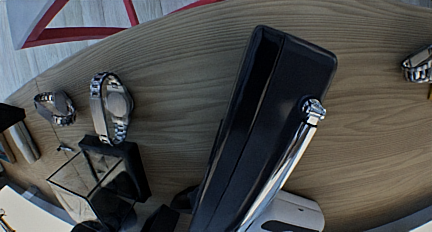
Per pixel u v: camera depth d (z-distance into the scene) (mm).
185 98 184
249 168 82
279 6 133
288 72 62
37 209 356
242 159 81
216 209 99
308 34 139
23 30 190
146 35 162
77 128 234
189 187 235
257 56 61
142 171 238
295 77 62
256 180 85
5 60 1145
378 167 181
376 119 157
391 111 149
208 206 99
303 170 199
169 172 233
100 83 148
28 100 238
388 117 152
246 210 96
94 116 160
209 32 153
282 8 134
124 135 201
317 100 60
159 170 235
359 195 205
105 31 477
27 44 231
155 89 185
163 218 244
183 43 161
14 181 533
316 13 129
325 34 135
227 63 163
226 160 82
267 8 136
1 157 408
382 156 173
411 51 116
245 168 83
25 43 222
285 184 212
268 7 136
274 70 63
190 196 218
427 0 451
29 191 406
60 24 903
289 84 63
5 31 985
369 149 173
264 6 136
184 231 298
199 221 108
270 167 80
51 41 297
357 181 195
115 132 203
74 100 212
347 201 212
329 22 130
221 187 90
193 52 163
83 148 216
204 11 146
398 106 144
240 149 78
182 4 787
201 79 173
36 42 252
